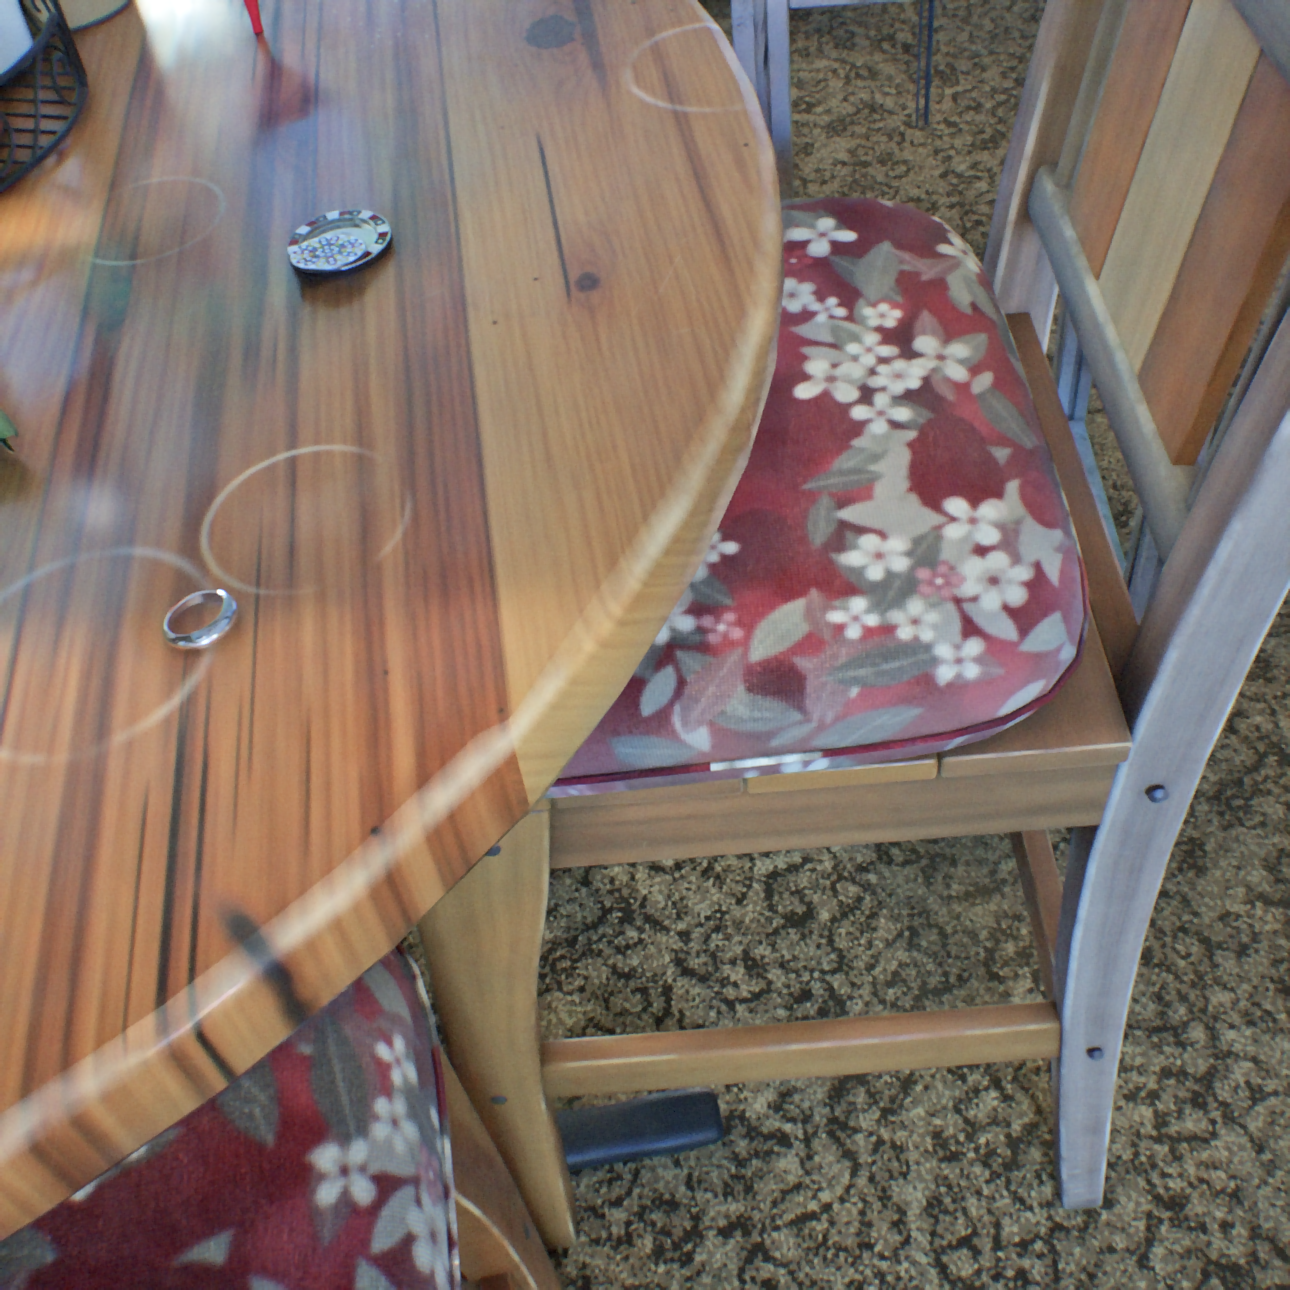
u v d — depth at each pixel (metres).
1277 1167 1.293
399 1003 0.629
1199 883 1.495
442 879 0.380
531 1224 1.027
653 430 0.454
